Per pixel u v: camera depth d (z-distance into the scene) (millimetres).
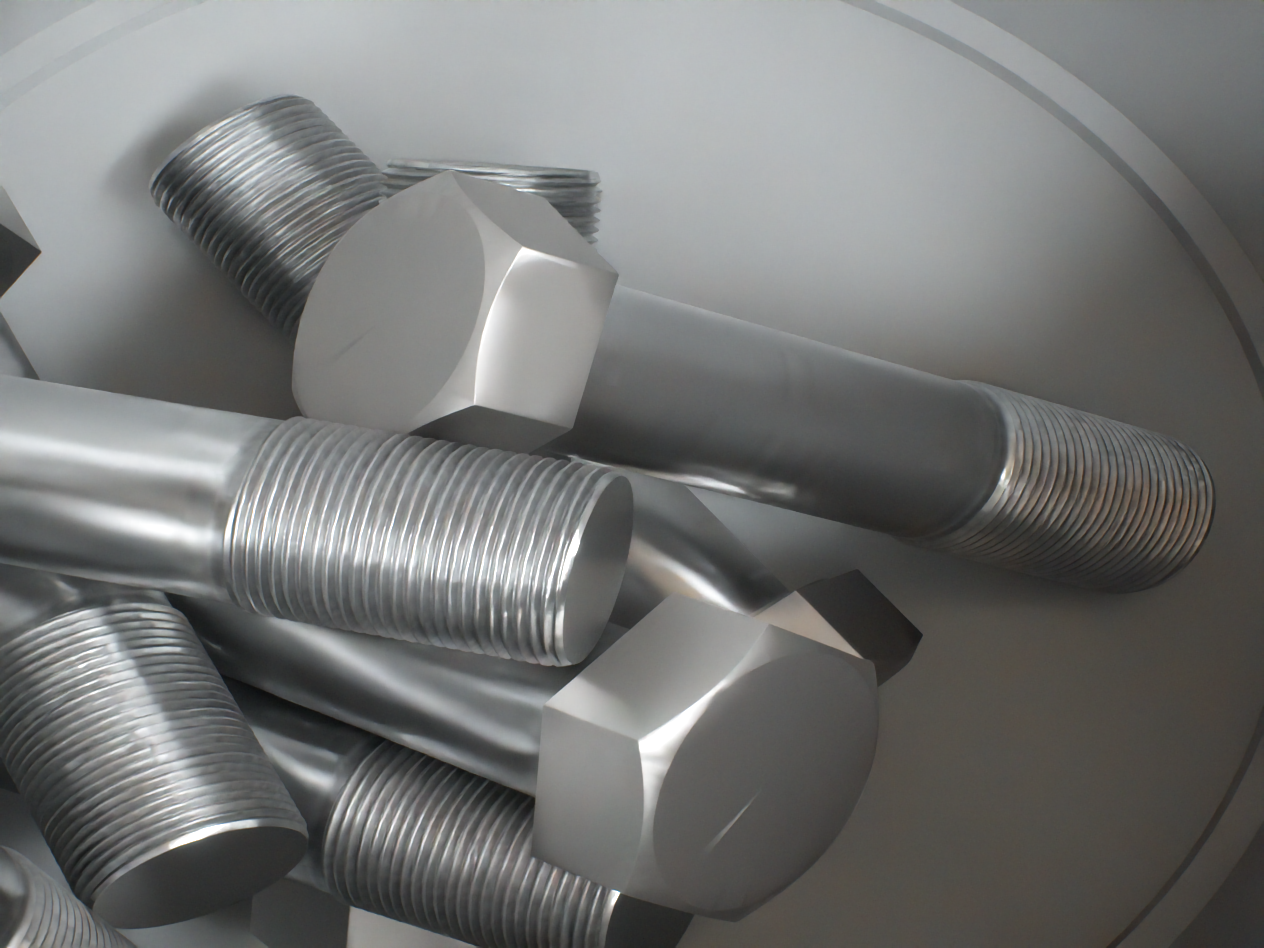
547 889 397
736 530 481
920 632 458
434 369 389
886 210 490
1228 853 468
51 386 391
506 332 387
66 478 381
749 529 481
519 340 388
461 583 371
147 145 491
